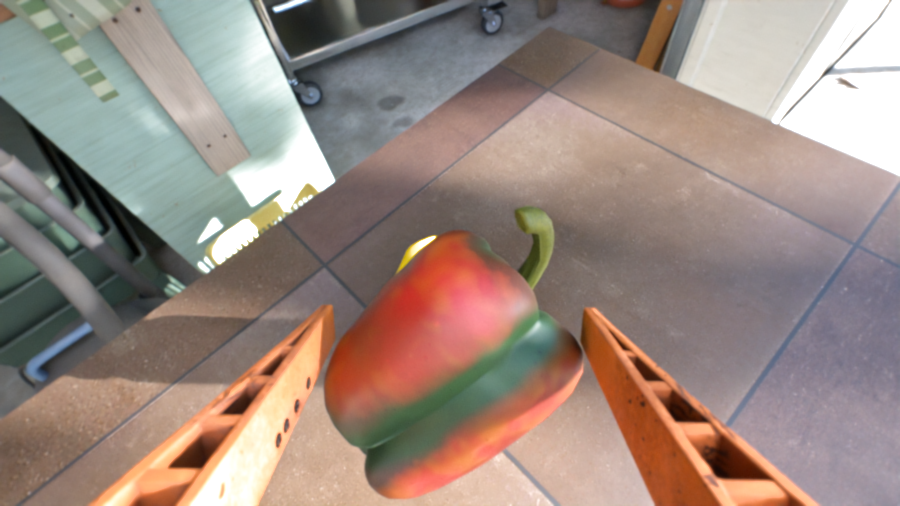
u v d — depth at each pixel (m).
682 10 1.235
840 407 0.386
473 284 0.136
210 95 0.925
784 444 0.375
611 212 0.520
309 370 0.135
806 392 0.395
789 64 1.080
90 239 0.886
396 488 0.141
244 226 1.126
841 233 0.475
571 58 0.681
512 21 1.991
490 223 0.530
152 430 0.439
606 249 0.494
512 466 0.388
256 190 1.161
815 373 0.403
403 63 1.909
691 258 0.477
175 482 0.081
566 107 0.624
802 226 0.484
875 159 1.383
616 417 0.124
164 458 0.088
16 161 0.743
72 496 0.414
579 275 0.480
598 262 0.486
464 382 0.137
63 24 0.621
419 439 0.139
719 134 0.567
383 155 0.611
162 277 1.173
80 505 0.409
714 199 0.515
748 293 0.450
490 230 0.525
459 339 0.133
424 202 0.558
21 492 0.420
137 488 0.082
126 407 0.454
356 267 0.516
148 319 0.508
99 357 0.489
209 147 0.988
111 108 0.837
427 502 0.380
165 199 1.009
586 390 0.415
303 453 0.412
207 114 0.943
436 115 0.644
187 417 0.442
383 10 1.777
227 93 0.967
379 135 1.681
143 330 0.501
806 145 0.543
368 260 0.520
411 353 0.135
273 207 1.153
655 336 0.436
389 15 1.752
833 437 0.375
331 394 0.144
